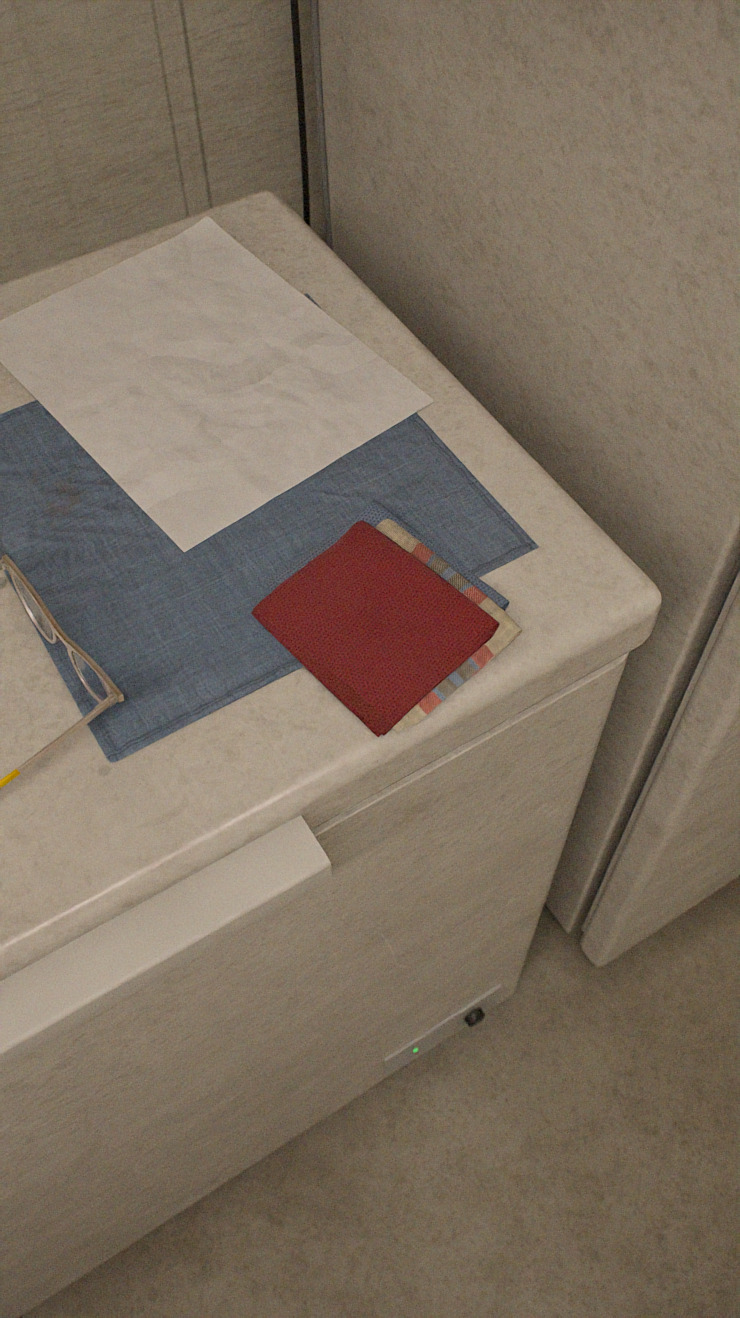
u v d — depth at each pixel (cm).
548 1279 120.6
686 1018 136.5
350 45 87.9
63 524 70.6
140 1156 95.9
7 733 61.9
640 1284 120.3
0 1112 70.2
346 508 71.2
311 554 68.4
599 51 64.1
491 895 96.3
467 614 64.1
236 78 99.0
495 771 74.2
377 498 71.7
